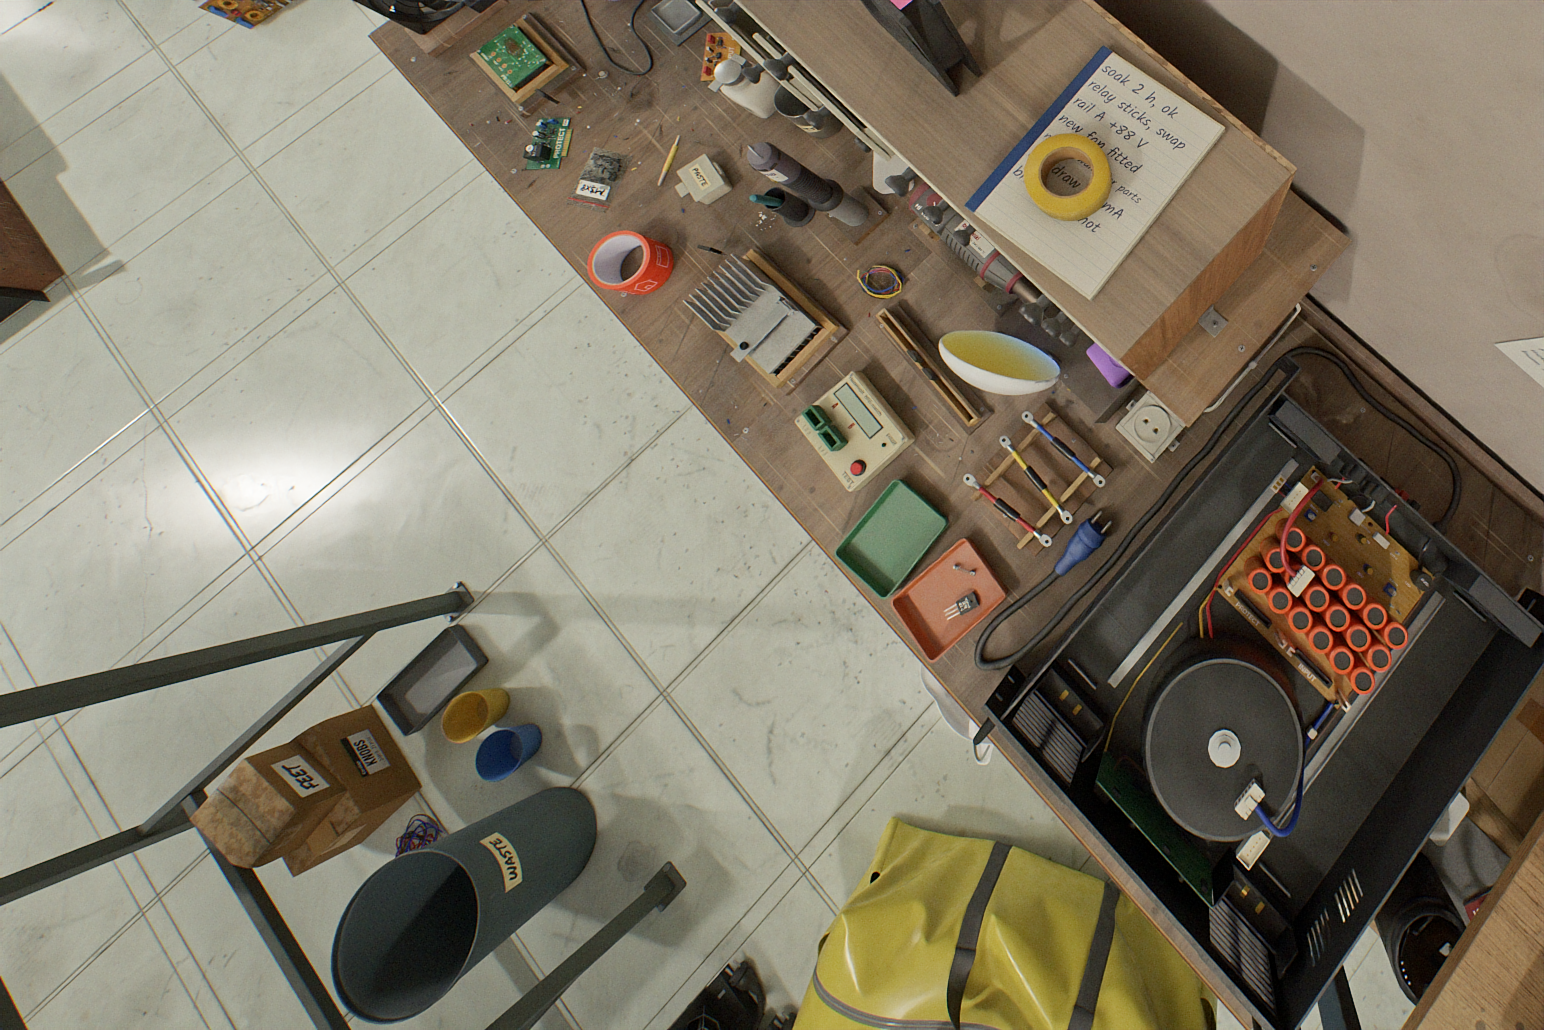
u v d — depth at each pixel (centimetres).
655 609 166.1
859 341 105.7
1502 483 96.1
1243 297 69.6
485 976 146.9
